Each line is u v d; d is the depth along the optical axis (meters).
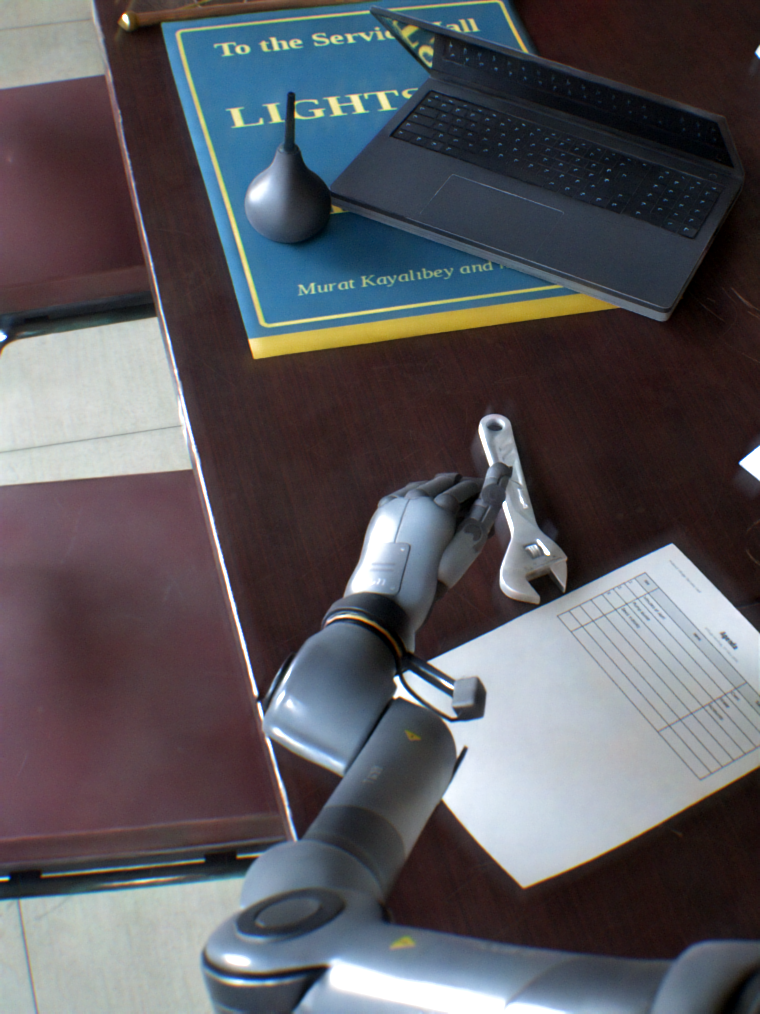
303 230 1.577
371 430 1.432
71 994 1.767
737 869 1.138
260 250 1.599
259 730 1.219
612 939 1.089
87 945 1.817
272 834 1.461
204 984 1.798
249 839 1.459
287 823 1.140
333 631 1.108
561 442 1.442
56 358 2.544
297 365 1.485
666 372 1.521
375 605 1.128
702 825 1.164
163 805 1.431
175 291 1.545
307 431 1.424
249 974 0.711
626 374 1.514
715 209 1.674
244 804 1.441
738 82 1.904
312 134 1.750
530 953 0.669
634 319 1.573
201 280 1.560
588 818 1.159
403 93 1.822
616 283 1.574
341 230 1.633
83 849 1.415
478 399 1.473
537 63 1.534
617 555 1.351
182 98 1.781
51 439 2.414
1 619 1.565
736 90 1.891
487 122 1.747
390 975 0.682
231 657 1.562
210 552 1.656
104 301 1.995
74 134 2.167
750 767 1.203
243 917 0.748
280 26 1.895
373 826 0.905
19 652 1.538
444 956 0.681
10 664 1.527
